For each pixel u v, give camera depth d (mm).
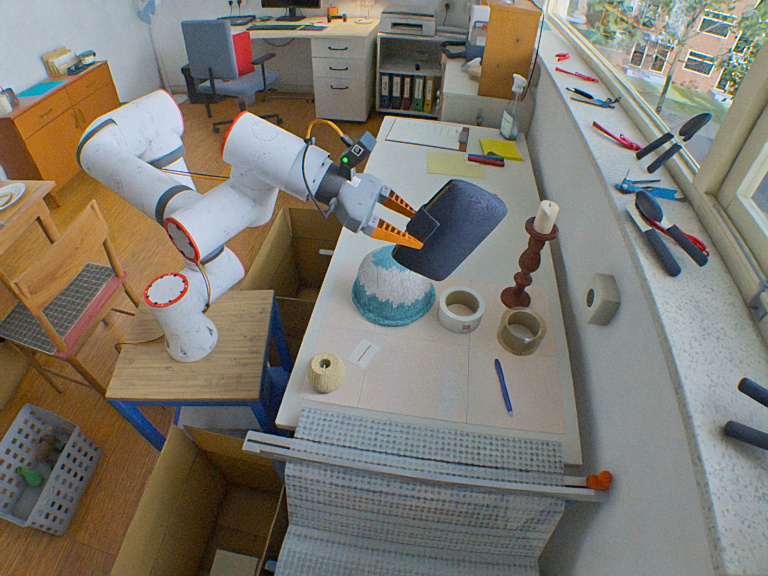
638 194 700
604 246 857
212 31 2311
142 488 1332
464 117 1742
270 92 3783
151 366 1044
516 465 1286
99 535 1197
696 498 432
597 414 781
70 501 1258
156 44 3241
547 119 1426
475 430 770
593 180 951
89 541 1178
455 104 1704
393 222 1190
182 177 869
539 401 812
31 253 2166
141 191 597
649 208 671
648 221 678
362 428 767
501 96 1640
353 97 3088
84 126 2517
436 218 571
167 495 978
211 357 1074
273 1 3013
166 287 955
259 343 1112
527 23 1395
